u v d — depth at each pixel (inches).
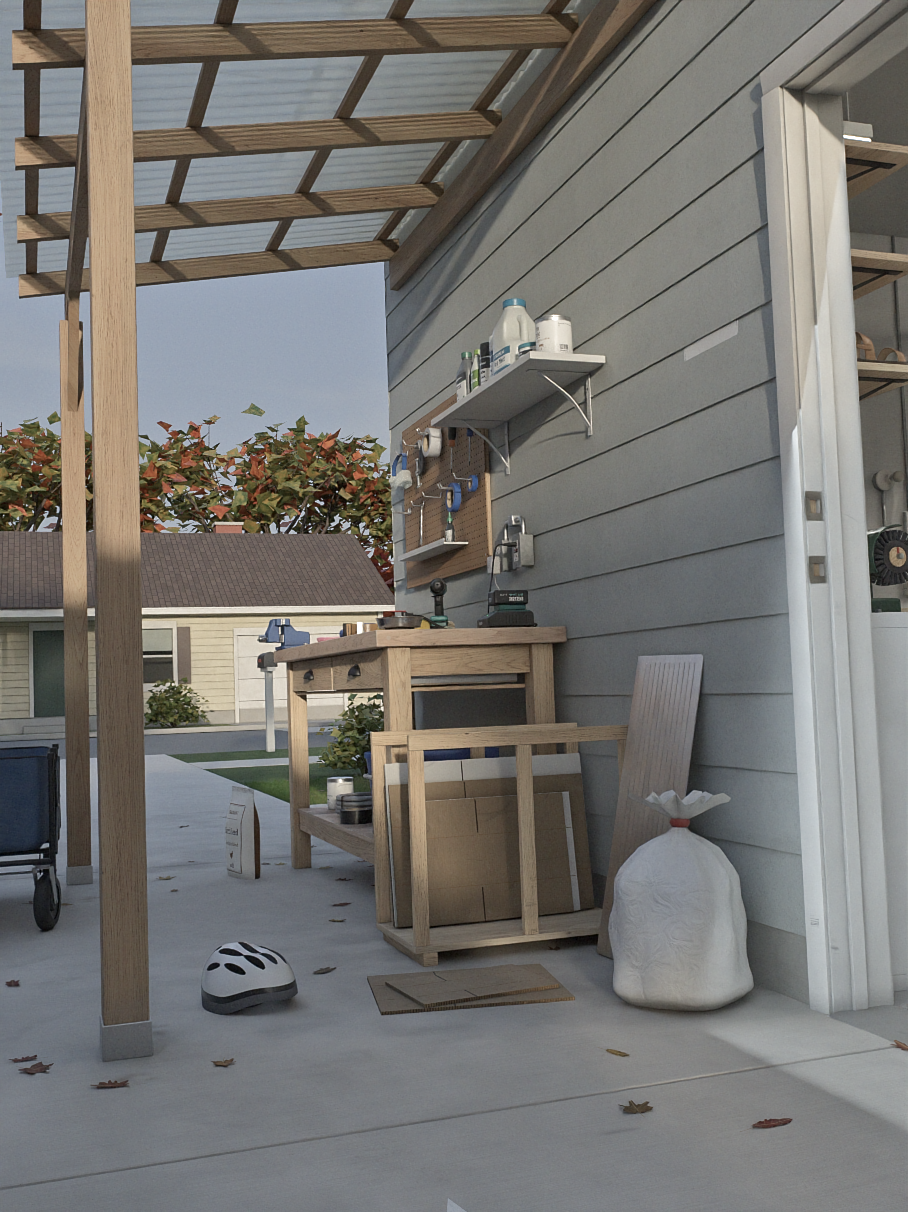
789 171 105.61
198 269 202.15
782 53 106.12
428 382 199.95
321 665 177.22
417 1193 68.16
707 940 101.03
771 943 109.36
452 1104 82.49
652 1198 66.42
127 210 100.45
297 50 132.27
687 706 120.22
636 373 132.06
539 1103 82.47
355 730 396.45
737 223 112.72
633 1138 75.21
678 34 122.56
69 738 187.98
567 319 139.02
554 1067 89.66
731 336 114.16
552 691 149.26
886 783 108.73
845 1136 74.33
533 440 159.06
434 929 131.91
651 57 127.91
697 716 120.76
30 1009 111.93
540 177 155.69
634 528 132.77
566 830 140.34
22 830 148.18
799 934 104.86
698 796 110.52
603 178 138.75
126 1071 92.32
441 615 175.64
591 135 141.48
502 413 162.19
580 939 133.95
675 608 124.40
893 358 252.63
